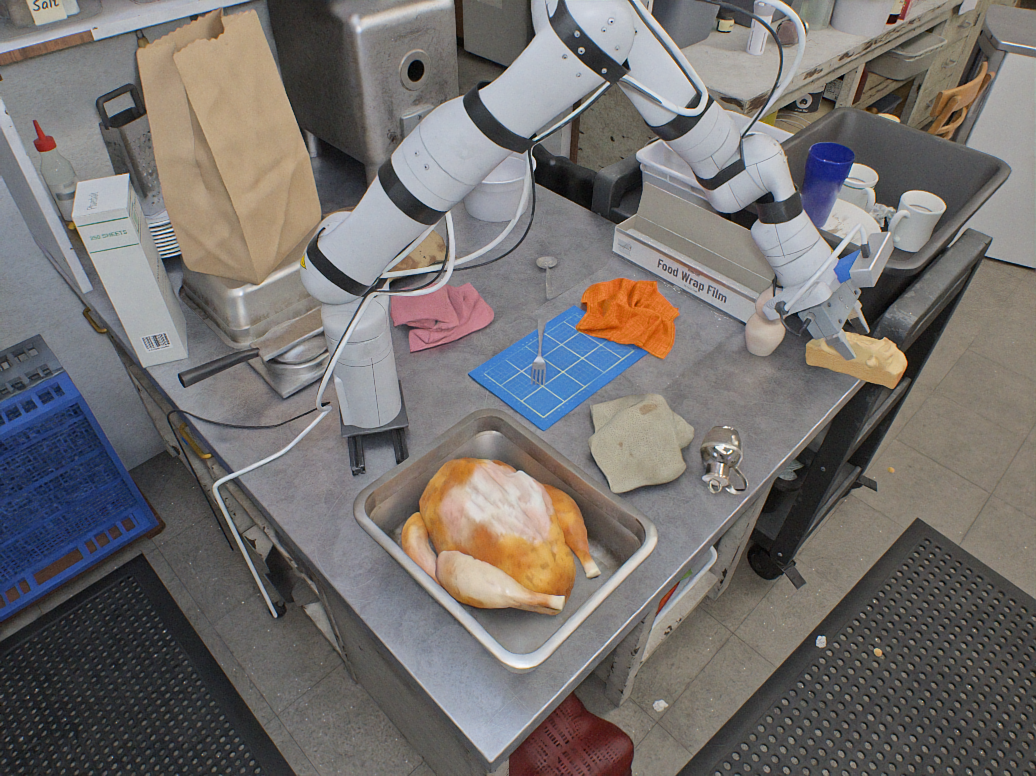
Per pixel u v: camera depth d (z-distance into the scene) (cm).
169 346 120.9
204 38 110.5
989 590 180.9
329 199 162.3
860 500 202.4
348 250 84.5
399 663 86.1
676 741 155.2
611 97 248.4
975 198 128.7
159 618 173.5
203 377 110.3
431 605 91.0
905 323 120.6
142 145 134.3
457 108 72.0
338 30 137.4
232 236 116.6
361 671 149.4
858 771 149.8
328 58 145.0
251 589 180.7
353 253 84.6
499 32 411.4
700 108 71.9
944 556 188.1
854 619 175.4
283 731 155.8
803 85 239.3
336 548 96.8
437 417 114.4
